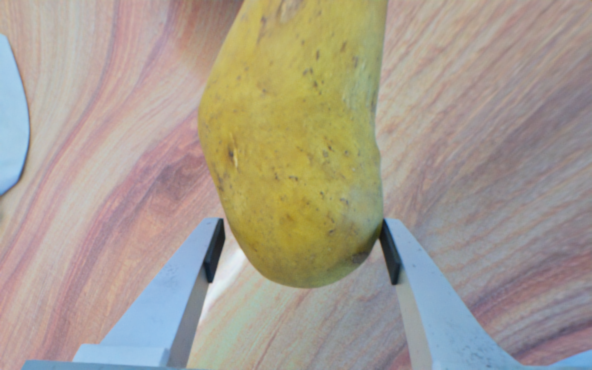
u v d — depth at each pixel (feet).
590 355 0.729
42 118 1.042
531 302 0.732
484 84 0.742
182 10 0.895
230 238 0.911
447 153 0.752
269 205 0.368
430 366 0.268
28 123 1.045
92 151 0.998
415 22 0.768
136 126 0.955
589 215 0.717
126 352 0.316
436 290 0.316
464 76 0.748
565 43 0.727
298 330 0.883
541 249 0.727
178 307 0.360
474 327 0.276
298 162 0.335
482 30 0.746
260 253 0.416
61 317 1.060
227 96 0.336
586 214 0.718
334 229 0.363
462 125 0.747
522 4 0.739
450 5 0.757
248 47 0.317
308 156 0.331
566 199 0.721
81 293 1.037
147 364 0.302
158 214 0.957
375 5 0.318
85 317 1.039
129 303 0.998
